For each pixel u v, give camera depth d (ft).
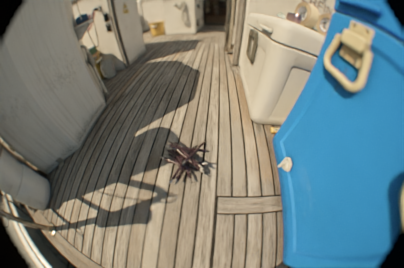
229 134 1.678
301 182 0.875
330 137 0.619
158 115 1.892
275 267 0.666
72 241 0.630
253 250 0.829
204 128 1.738
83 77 1.415
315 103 0.787
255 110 1.644
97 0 1.374
